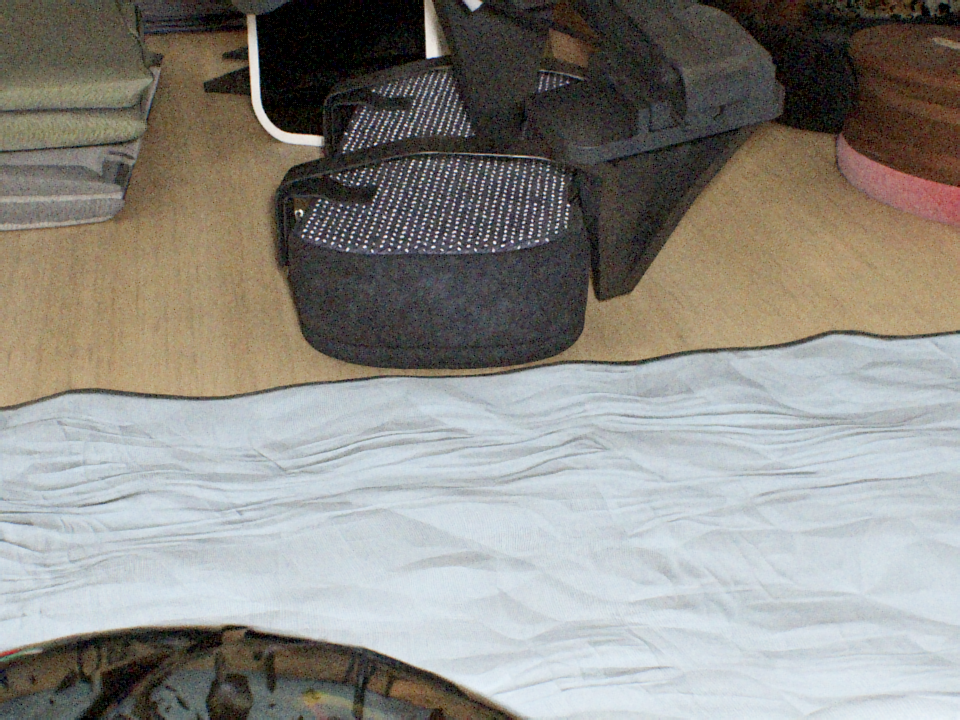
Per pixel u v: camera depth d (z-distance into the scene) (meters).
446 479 0.567
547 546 0.522
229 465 0.580
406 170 0.725
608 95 0.620
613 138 0.608
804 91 0.898
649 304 0.703
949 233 0.766
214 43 1.115
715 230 0.778
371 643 0.480
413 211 0.679
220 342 0.681
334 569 0.517
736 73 0.599
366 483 0.566
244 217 0.812
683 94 0.602
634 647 0.471
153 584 0.509
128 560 0.523
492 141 0.697
